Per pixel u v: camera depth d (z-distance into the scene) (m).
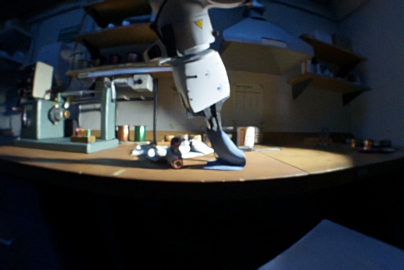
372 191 0.779
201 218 0.842
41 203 0.257
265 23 0.692
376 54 0.723
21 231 0.247
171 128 0.967
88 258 0.381
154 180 0.261
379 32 0.654
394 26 0.534
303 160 0.398
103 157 0.399
